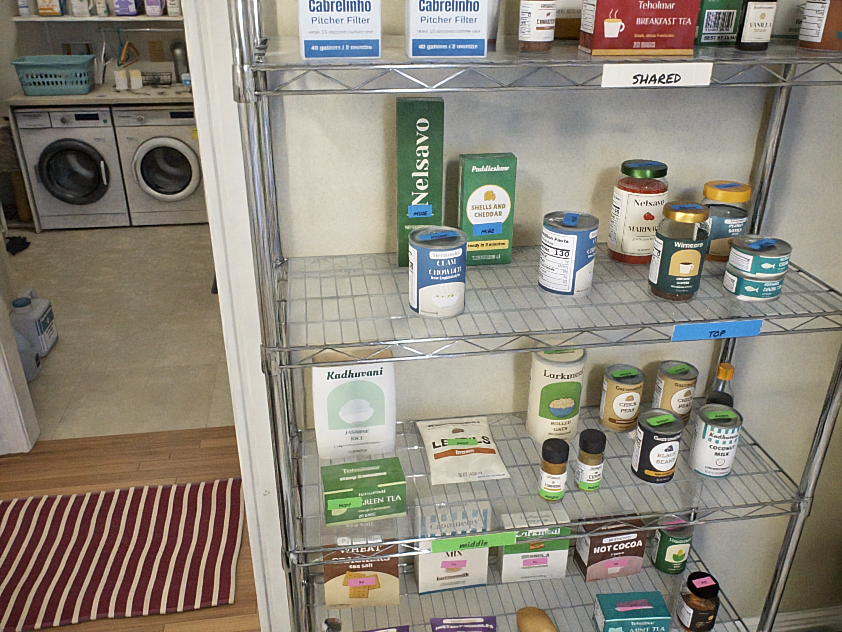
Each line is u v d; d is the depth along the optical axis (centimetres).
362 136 122.6
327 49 85.9
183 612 218.7
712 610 142.9
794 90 130.6
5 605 219.3
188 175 553.3
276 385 100.6
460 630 143.6
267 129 115.1
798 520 128.5
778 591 135.9
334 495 116.2
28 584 227.1
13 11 510.1
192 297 418.9
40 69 475.9
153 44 532.4
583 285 112.5
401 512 120.8
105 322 389.8
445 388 147.1
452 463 129.7
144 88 514.9
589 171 131.4
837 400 117.4
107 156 499.8
